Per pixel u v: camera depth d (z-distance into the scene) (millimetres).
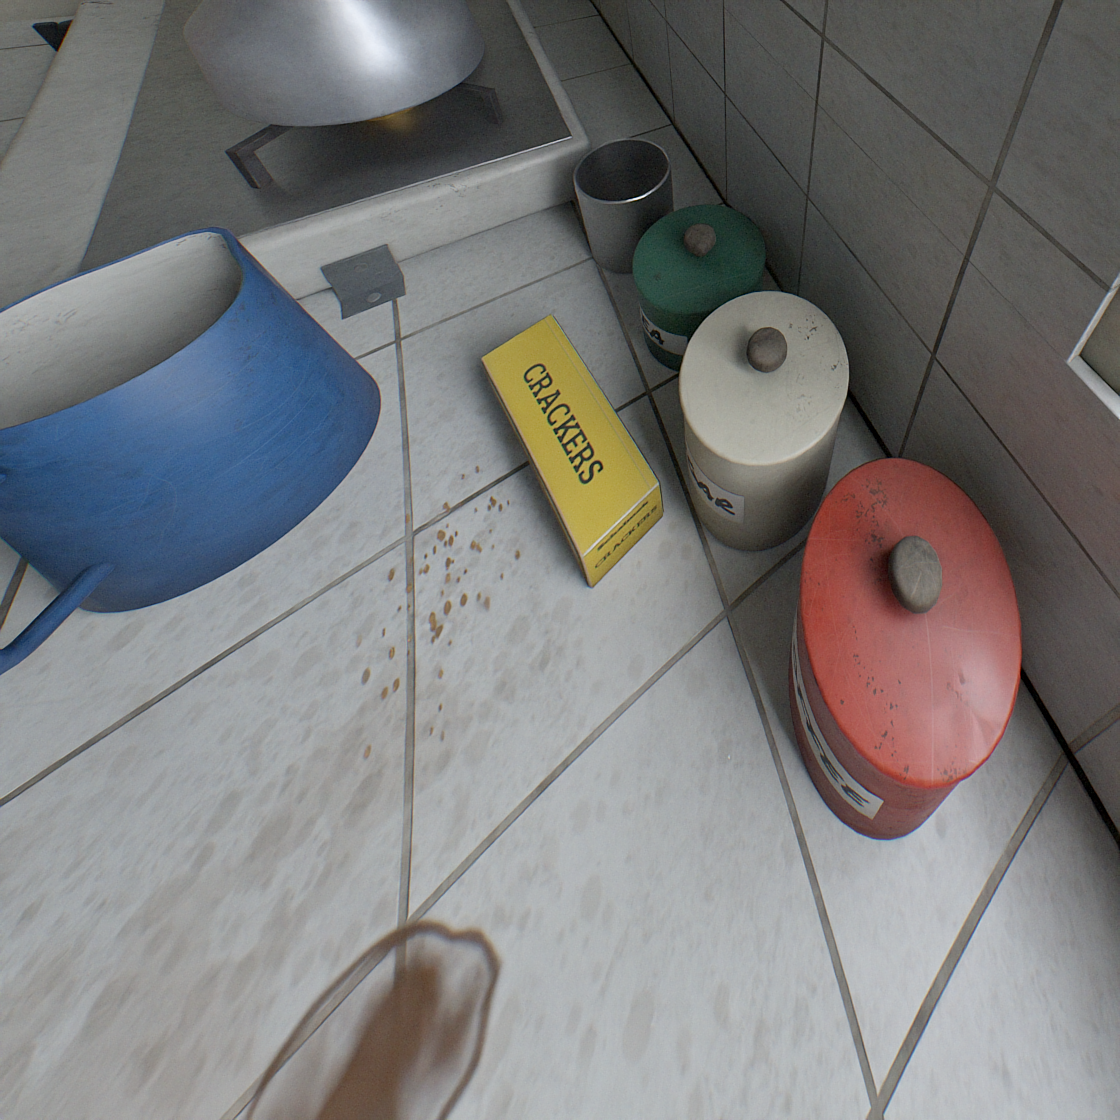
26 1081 299
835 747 287
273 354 369
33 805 341
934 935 319
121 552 355
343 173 525
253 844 328
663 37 684
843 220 426
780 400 358
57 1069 299
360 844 327
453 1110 289
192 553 373
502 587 390
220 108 575
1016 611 299
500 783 338
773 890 322
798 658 313
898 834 326
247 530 385
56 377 373
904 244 365
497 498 423
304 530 409
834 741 284
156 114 564
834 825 336
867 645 282
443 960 308
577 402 426
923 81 306
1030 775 356
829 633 284
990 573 307
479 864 323
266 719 354
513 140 573
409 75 520
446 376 482
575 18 917
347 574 394
